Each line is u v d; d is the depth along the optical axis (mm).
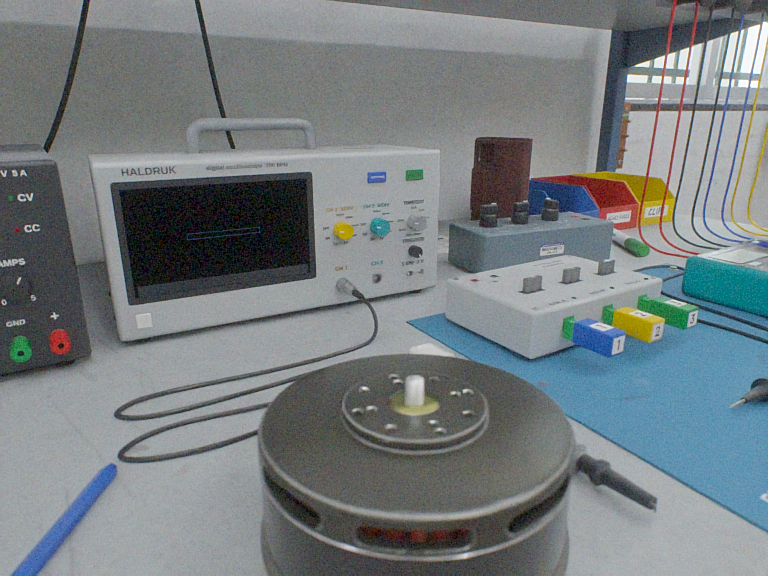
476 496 196
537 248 675
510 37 1007
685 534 265
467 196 1055
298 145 856
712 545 259
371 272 565
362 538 195
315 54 832
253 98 803
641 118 1252
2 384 411
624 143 1200
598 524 272
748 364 437
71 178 713
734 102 1523
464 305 493
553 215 711
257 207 489
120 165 429
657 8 823
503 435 234
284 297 526
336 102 869
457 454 221
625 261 741
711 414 366
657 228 947
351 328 515
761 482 299
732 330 500
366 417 238
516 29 1009
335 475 208
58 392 399
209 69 717
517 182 787
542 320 429
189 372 429
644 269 692
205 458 323
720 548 257
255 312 516
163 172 444
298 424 243
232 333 504
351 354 461
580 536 264
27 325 409
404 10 886
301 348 472
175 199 454
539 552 210
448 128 991
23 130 673
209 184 464
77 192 720
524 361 443
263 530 255
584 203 901
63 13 663
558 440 231
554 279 507
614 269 538
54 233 403
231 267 492
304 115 848
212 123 524
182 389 399
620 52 1073
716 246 822
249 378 420
